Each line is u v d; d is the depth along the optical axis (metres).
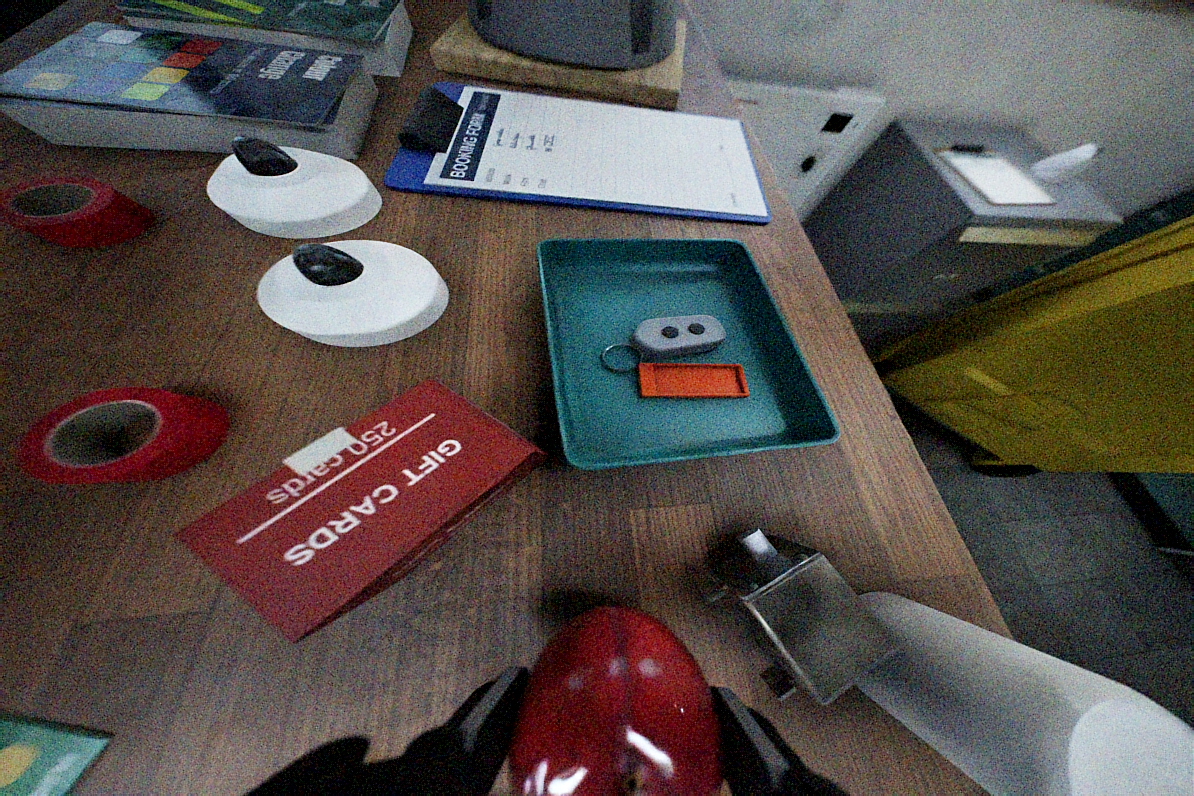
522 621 0.111
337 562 0.076
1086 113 0.774
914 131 0.746
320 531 0.079
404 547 0.079
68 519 0.110
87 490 0.114
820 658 0.091
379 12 0.246
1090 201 0.691
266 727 0.094
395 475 0.086
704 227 0.213
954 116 0.764
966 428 1.001
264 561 0.075
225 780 0.089
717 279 0.188
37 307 0.141
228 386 0.135
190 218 0.171
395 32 0.251
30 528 0.108
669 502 0.134
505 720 0.072
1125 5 0.585
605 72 0.263
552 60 0.255
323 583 0.074
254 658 0.100
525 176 0.210
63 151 0.182
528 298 0.172
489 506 0.123
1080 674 0.075
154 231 0.165
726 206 0.219
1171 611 1.027
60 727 0.089
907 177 0.741
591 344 0.159
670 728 0.063
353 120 0.205
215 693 0.096
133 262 0.156
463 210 0.196
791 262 0.207
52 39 0.226
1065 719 0.068
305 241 0.173
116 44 0.192
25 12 0.528
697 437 0.144
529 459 0.098
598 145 0.234
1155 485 1.102
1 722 0.088
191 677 0.097
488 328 0.161
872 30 0.600
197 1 0.224
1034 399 0.831
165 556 0.108
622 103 0.272
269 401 0.134
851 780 0.103
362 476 0.085
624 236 0.201
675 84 0.267
